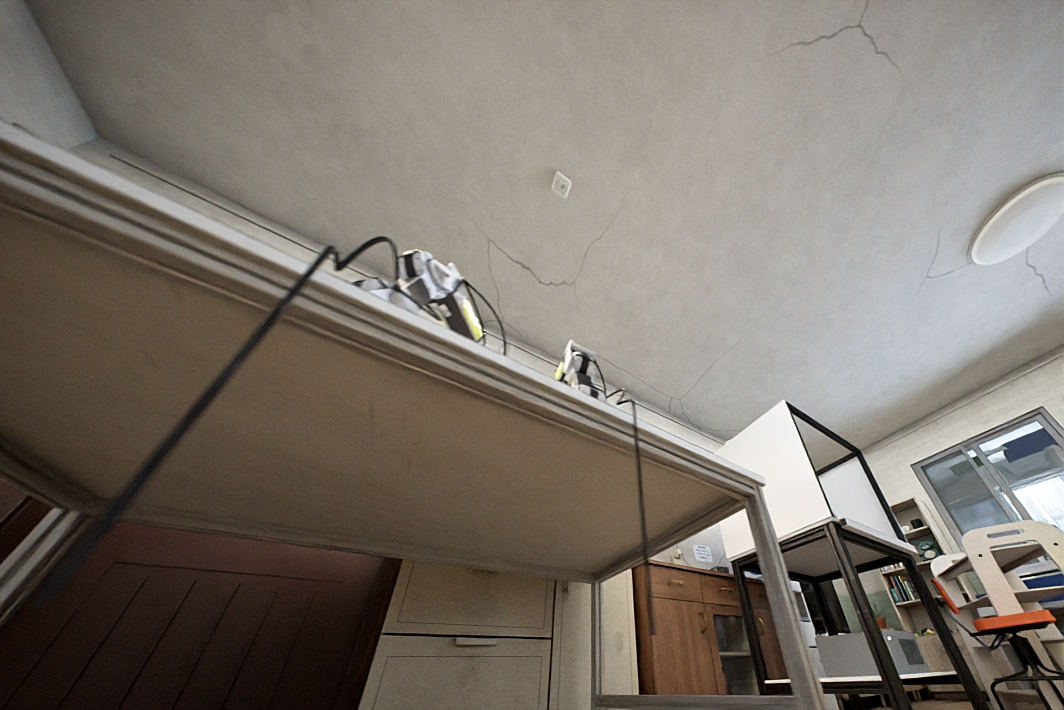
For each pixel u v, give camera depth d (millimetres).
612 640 1475
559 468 705
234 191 1690
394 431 584
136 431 558
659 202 1800
